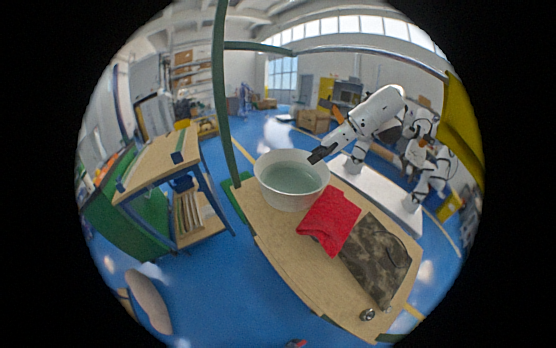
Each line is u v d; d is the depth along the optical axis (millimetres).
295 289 529
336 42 2682
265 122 3800
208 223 855
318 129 3019
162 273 523
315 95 5168
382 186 763
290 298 601
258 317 459
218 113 275
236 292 609
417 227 433
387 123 257
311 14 2013
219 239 954
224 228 851
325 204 412
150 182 333
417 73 1067
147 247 435
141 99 1113
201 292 535
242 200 426
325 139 326
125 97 2488
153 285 353
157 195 801
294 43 4121
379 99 197
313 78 4718
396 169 2024
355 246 288
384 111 201
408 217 513
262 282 701
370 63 2335
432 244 579
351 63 2920
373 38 1441
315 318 443
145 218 488
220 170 1748
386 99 184
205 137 2843
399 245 254
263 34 4800
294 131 3162
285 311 512
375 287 160
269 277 738
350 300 164
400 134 245
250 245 947
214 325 319
